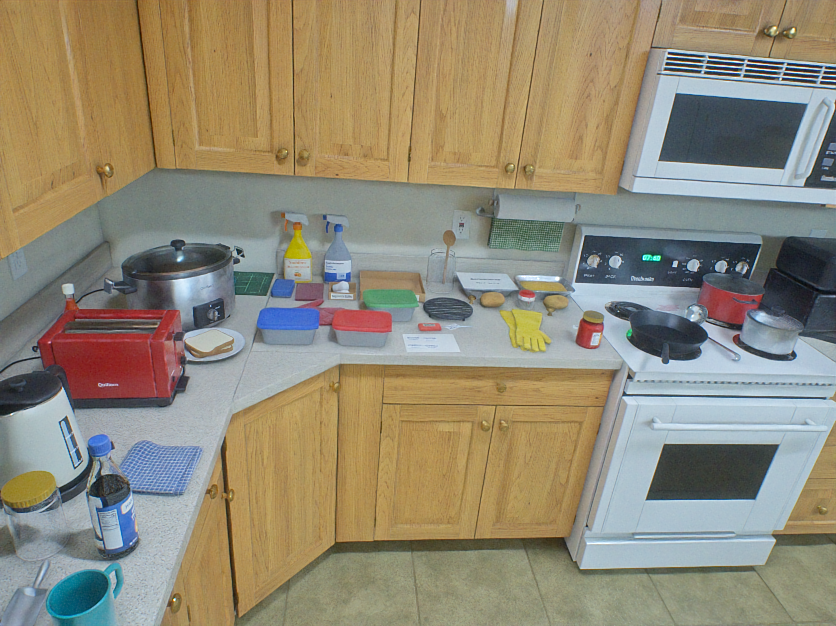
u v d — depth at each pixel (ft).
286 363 5.299
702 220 7.577
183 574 3.833
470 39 5.383
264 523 5.617
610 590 6.870
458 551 7.216
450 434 6.265
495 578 6.890
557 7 5.333
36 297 5.395
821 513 7.248
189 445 4.148
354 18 5.213
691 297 7.659
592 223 7.444
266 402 5.074
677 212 7.493
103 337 4.235
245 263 7.225
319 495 6.226
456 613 6.419
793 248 6.997
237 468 5.064
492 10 5.295
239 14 5.112
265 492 5.474
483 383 6.009
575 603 6.665
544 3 5.308
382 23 5.256
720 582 7.114
